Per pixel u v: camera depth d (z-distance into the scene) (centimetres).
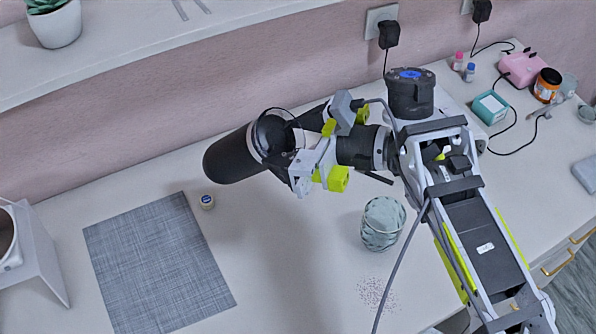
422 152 60.2
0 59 63.8
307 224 99.9
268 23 98.3
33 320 83.0
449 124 56.0
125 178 105.5
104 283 89.3
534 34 149.3
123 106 95.3
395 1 110.3
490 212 52.6
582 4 150.9
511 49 139.3
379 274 93.2
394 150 58.6
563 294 170.4
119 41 65.8
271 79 110.3
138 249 94.5
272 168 67.1
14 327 81.6
